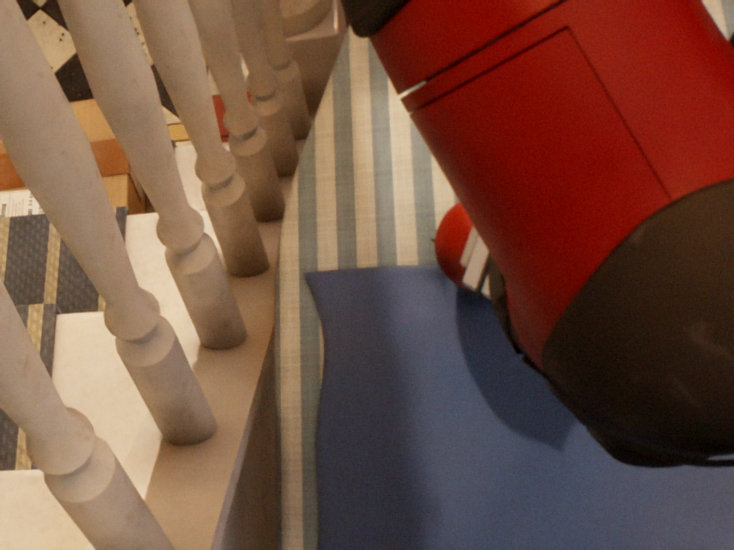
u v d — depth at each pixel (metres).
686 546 0.760
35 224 1.530
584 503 0.786
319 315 0.888
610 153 0.388
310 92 1.639
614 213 0.390
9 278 1.508
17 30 0.529
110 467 0.606
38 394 0.533
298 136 1.533
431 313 0.864
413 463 0.826
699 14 0.398
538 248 0.407
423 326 0.861
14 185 1.654
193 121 0.947
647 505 0.776
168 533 0.736
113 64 0.712
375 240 0.901
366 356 0.864
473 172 0.415
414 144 0.925
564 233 0.399
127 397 1.168
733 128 0.388
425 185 0.909
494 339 0.846
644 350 0.389
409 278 0.879
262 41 1.237
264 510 0.980
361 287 0.885
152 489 0.787
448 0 0.400
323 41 1.557
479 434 0.822
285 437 0.859
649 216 0.385
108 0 0.680
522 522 0.792
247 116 1.138
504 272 0.430
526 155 0.399
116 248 0.662
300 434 0.855
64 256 1.500
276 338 0.896
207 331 0.956
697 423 0.391
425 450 0.827
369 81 0.958
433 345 0.854
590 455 0.798
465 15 0.398
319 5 1.536
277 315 0.901
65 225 0.631
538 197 0.401
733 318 0.377
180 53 0.881
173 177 0.812
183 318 1.187
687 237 0.381
